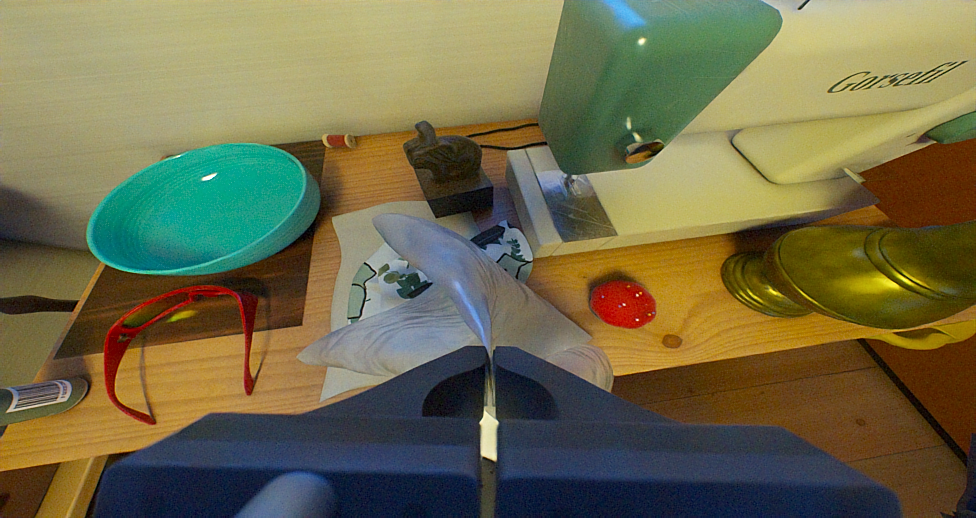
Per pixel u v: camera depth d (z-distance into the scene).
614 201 0.294
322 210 0.383
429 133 0.249
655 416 0.051
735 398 0.853
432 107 0.428
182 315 0.309
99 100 0.344
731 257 0.329
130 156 0.442
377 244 0.352
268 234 0.279
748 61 0.125
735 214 0.283
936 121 0.196
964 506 0.151
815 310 0.237
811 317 0.296
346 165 0.427
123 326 0.278
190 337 0.296
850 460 0.772
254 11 0.275
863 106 0.176
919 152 0.688
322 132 0.448
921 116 0.194
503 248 0.319
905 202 0.727
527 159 0.329
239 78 0.341
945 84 0.165
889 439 0.794
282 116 0.406
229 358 0.285
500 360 0.084
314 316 0.306
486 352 0.096
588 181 0.309
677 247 0.343
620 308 0.264
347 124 0.438
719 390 0.865
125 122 0.380
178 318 0.307
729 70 0.128
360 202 0.389
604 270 0.329
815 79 0.145
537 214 0.287
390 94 0.394
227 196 0.383
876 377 0.875
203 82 0.339
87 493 0.441
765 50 0.124
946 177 0.657
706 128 0.178
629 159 0.171
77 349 0.292
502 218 0.370
